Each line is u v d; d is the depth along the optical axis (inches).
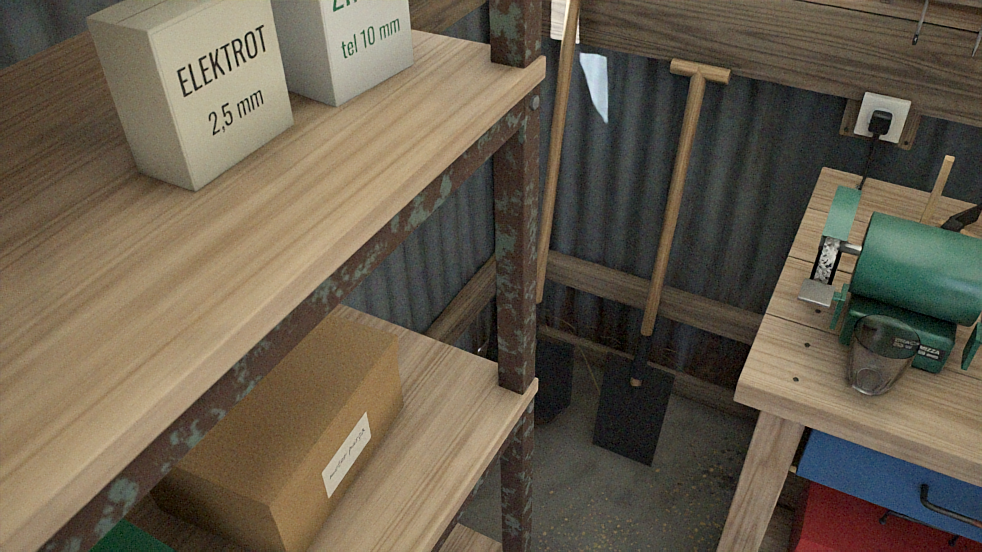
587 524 76.15
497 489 79.56
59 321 17.62
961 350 45.48
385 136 23.74
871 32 54.86
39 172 22.72
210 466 29.30
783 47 58.62
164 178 21.96
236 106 21.99
